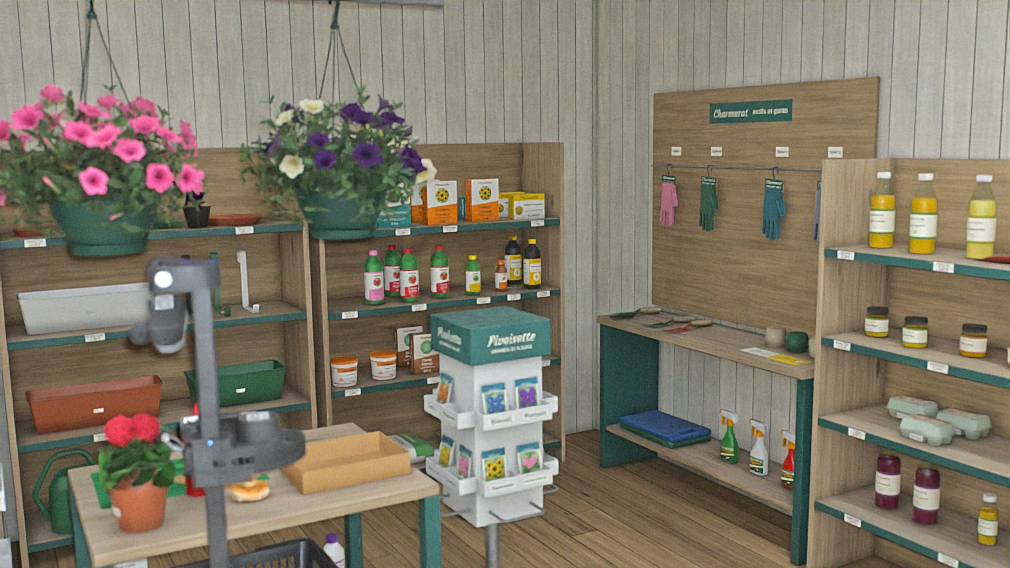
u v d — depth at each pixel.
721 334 4.126
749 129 4.058
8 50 3.685
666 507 4.192
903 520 3.270
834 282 3.371
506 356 2.720
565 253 5.095
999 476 2.808
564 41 4.923
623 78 4.839
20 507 3.565
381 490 2.412
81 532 2.599
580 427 5.293
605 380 4.634
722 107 4.190
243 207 4.208
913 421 3.129
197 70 4.045
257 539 3.916
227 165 4.150
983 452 3.006
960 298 3.260
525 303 4.967
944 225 3.290
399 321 4.654
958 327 3.277
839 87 3.618
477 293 4.503
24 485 3.907
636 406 4.751
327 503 2.330
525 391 2.781
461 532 3.959
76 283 3.908
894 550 3.597
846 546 3.590
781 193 3.858
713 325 4.325
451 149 4.674
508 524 4.034
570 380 5.218
